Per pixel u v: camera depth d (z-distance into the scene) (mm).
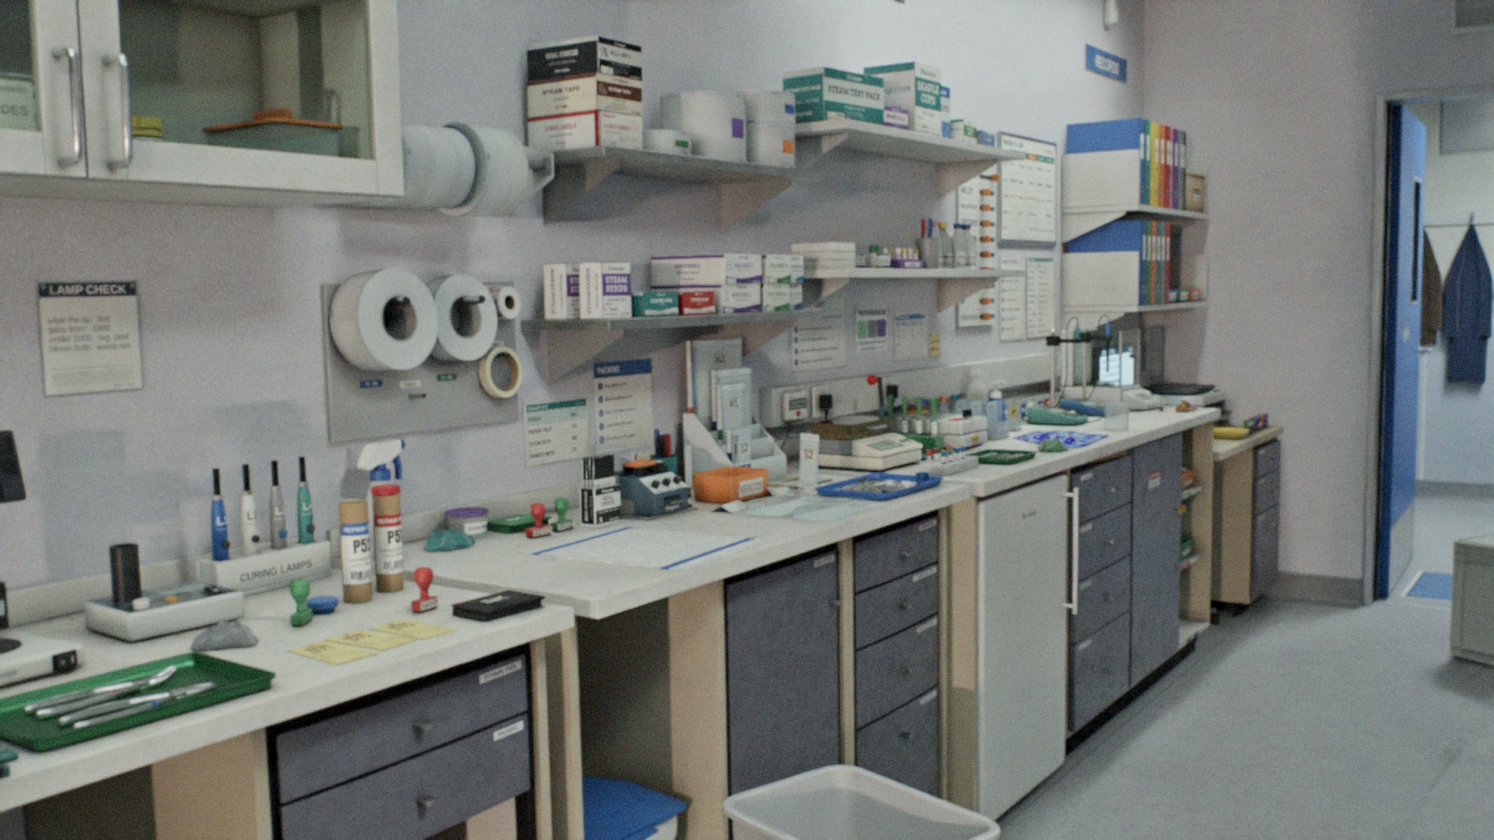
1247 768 3689
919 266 3717
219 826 1603
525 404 2701
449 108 2502
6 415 1845
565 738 2028
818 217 3617
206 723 1430
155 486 2037
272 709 1499
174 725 1408
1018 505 3292
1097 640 3791
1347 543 5535
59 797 1817
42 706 1452
